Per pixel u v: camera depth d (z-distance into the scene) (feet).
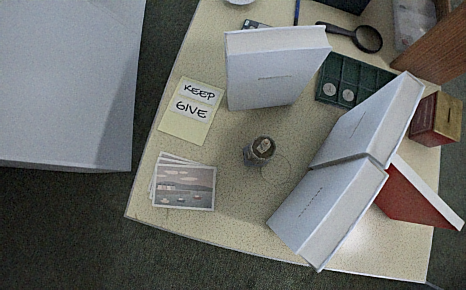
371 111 1.049
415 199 1.041
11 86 2.066
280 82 1.248
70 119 2.677
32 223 3.716
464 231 3.670
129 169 3.464
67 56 2.699
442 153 4.033
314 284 3.529
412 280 1.358
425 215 1.064
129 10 3.803
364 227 1.452
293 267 3.604
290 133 1.602
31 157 2.185
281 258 1.414
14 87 2.093
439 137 1.369
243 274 3.583
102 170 3.290
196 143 1.578
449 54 1.347
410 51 1.467
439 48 1.335
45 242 3.644
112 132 3.267
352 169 0.882
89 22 3.035
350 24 1.819
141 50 4.509
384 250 1.411
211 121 1.613
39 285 3.459
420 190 0.965
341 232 0.780
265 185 1.522
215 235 1.449
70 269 3.547
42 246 3.625
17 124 2.091
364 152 0.848
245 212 1.483
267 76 1.157
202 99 1.647
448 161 3.995
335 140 1.333
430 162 1.550
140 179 1.528
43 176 3.923
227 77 1.142
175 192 1.496
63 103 2.608
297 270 3.591
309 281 3.543
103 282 3.513
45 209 3.783
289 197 1.446
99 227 3.735
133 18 3.884
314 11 1.843
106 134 3.165
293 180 1.529
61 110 2.575
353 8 1.778
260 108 1.642
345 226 0.785
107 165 3.110
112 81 3.363
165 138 1.592
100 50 3.195
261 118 1.625
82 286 3.484
